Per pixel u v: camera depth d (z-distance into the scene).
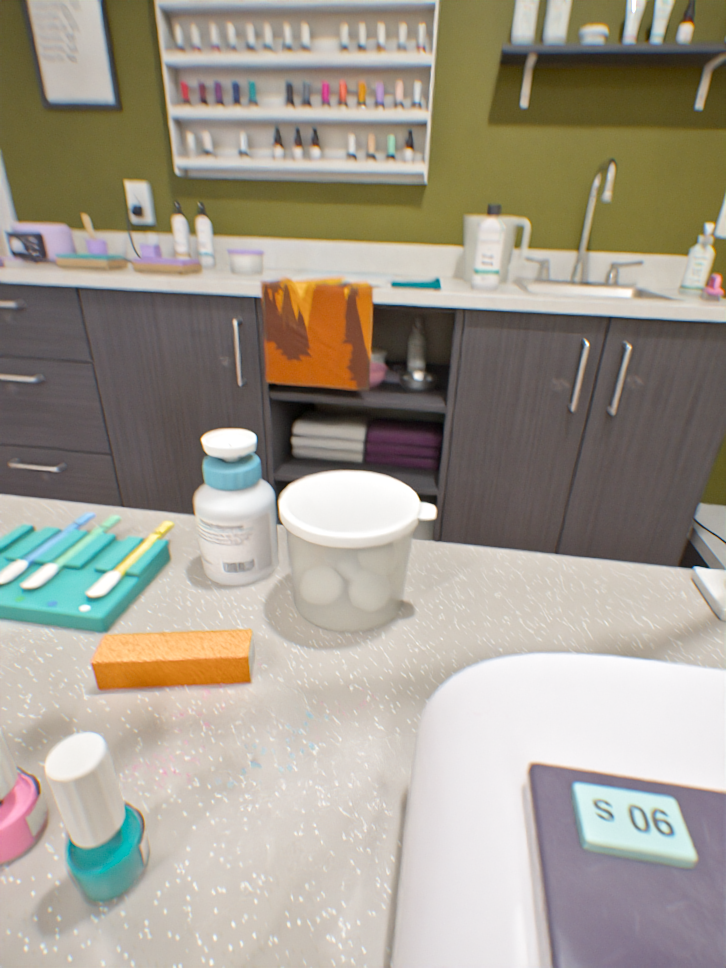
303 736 0.302
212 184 1.662
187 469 1.564
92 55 1.551
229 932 0.217
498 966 0.135
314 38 1.452
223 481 0.392
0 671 0.337
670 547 1.442
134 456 1.571
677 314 1.167
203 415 1.476
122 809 0.220
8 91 1.631
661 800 0.155
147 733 0.300
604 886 0.138
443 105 1.482
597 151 1.477
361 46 1.429
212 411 1.466
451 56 1.431
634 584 0.447
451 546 0.491
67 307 1.394
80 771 0.194
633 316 1.182
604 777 0.166
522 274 1.625
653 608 0.419
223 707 0.318
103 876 0.215
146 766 0.282
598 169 1.397
